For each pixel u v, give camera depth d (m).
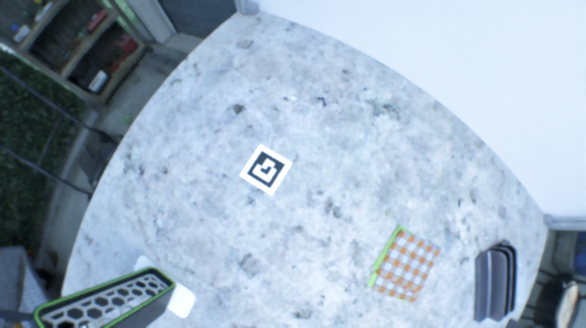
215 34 0.387
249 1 0.376
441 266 0.301
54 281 0.894
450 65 0.264
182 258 0.305
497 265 0.263
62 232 0.976
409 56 0.310
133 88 1.171
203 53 0.377
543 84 0.144
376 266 0.300
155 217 0.316
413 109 0.353
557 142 0.178
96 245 0.303
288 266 0.305
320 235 0.314
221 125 0.345
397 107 0.353
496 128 0.289
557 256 0.854
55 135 0.865
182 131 0.344
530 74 0.153
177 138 0.341
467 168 0.333
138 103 1.145
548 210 0.290
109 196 0.322
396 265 0.296
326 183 0.328
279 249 0.310
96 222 0.312
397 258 0.298
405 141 0.341
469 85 0.267
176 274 0.300
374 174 0.330
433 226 0.314
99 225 0.311
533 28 0.102
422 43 0.266
